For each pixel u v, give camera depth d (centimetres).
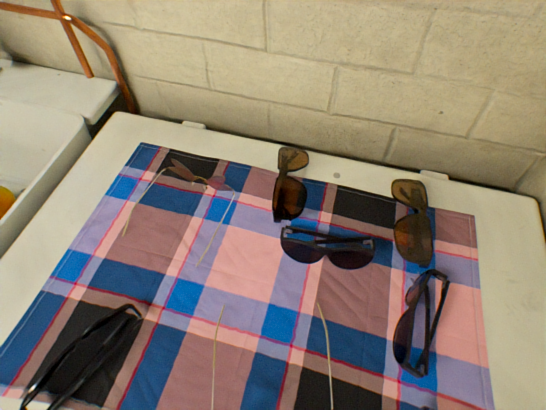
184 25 71.9
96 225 65.4
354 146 83.3
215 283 59.0
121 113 82.4
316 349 53.2
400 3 58.2
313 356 52.7
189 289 58.5
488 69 62.2
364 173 71.9
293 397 49.4
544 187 70.0
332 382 50.8
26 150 95.6
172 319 55.8
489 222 65.5
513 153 73.3
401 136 77.6
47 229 65.2
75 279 59.7
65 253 62.3
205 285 58.8
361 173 71.9
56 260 61.7
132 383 50.9
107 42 80.5
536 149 71.2
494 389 50.7
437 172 82.4
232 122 88.4
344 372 51.5
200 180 70.9
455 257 61.4
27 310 56.9
